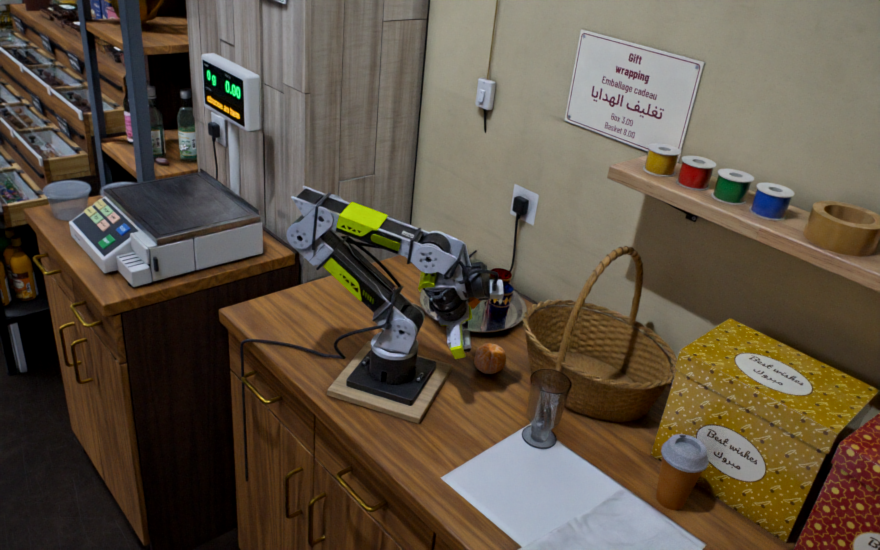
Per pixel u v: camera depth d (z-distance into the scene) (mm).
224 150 2198
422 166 2109
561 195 1745
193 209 1870
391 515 1365
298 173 1904
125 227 1806
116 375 1811
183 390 1918
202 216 1840
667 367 1482
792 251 1205
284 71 1826
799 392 1203
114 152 2473
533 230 1843
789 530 1225
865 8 1172
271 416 1672
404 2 1868
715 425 1274
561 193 1743
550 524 1222
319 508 1601
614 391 1410
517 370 1597
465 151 1957
